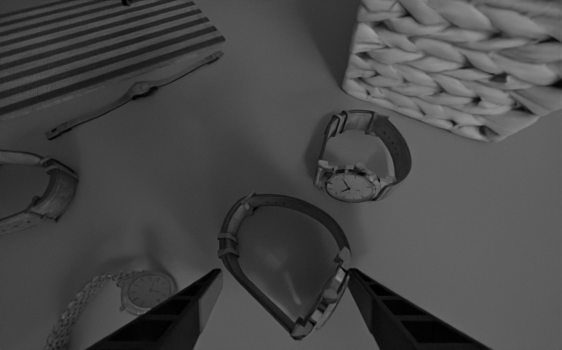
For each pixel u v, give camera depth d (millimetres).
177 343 67
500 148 165
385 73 158
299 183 151
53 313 114
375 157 161
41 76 205
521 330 109
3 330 110
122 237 133
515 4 100
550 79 117
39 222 131
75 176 149
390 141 153
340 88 199
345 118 160
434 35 126
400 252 128
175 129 176
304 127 176
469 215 139
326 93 196
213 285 99
